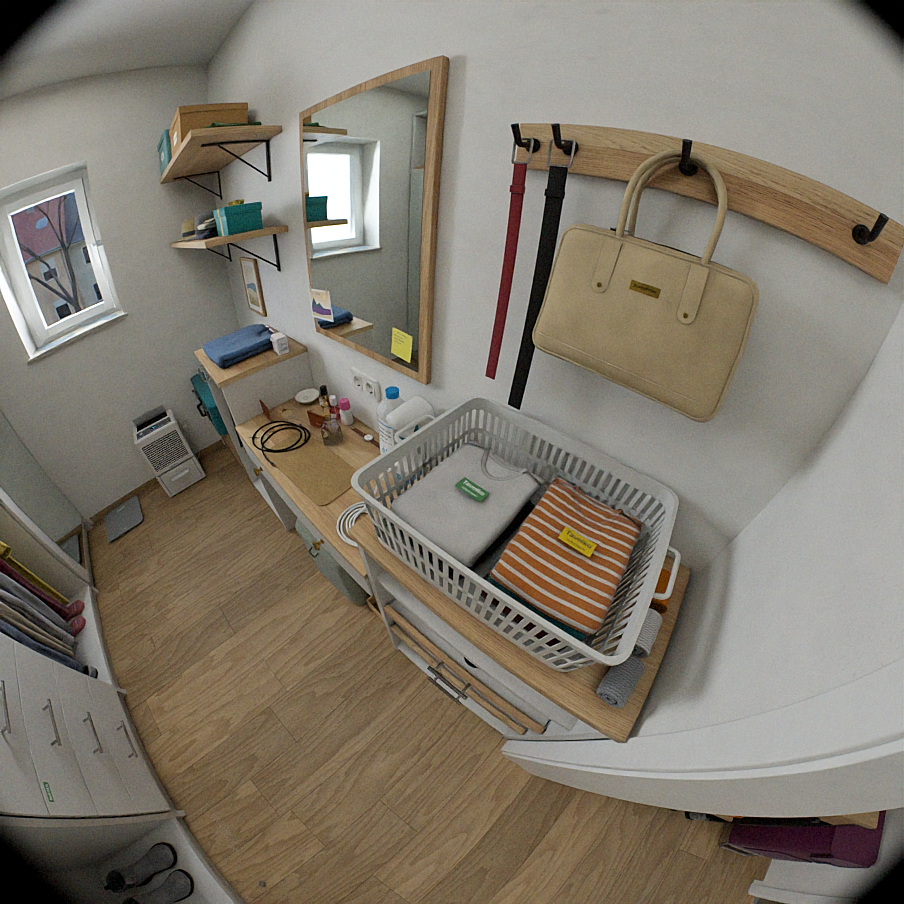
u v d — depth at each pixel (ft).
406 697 3.628
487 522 1.806
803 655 0.585
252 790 2.300
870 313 0.684
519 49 0.957
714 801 0.610
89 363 3.676
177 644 3.500
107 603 3.563
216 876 1.179
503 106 1.226
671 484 1.789
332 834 2.104
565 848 2.092
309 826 2.125
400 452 1.889
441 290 2.224
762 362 1.149
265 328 4.328
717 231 0.861
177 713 2.748
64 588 3.000
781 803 0.378
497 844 2.185
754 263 0.974
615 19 0.631
